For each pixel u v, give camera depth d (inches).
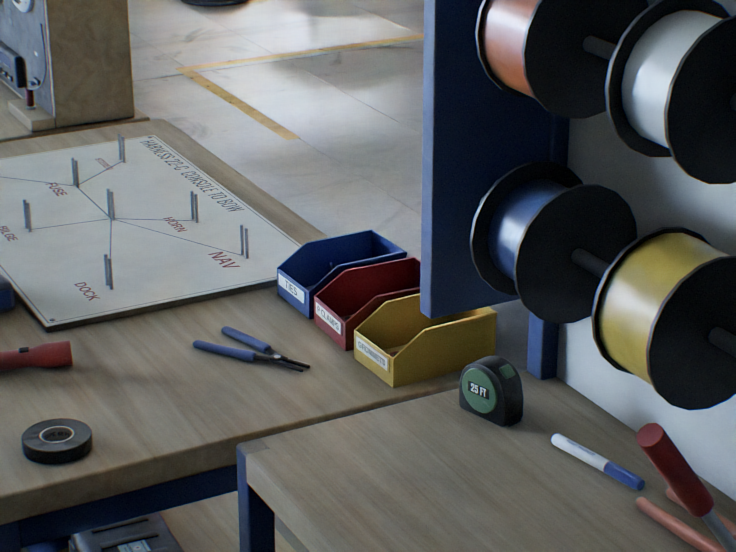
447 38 71.36
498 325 171.64
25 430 79.46
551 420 77.11
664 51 58.33
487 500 70.27
